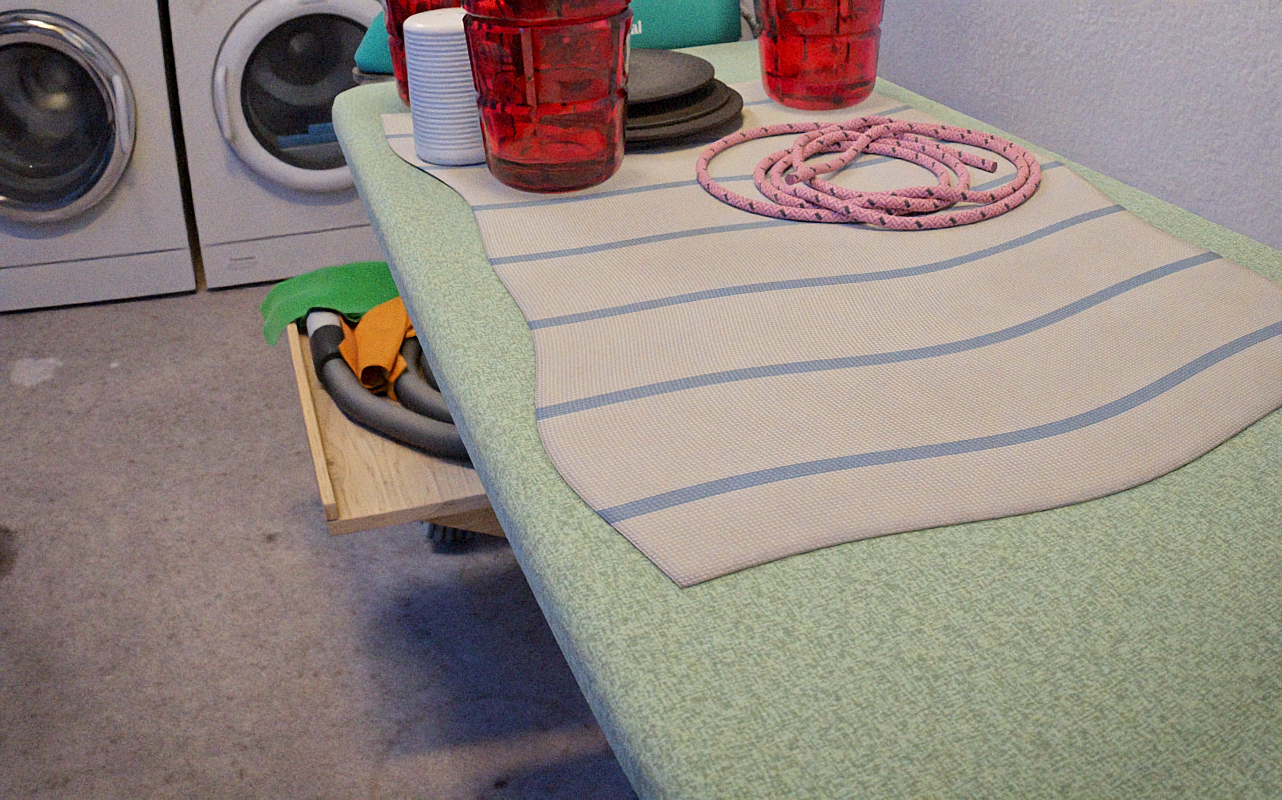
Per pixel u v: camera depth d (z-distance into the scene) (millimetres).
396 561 1489
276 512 1588
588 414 338
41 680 1168
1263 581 237
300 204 2384
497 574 1469
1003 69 800
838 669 227
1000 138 573
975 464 303
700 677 226
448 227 490
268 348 2112
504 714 1197
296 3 2262
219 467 1697
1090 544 263
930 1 879
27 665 1190
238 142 2265
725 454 316
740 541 274
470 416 348
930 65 887
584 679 241
